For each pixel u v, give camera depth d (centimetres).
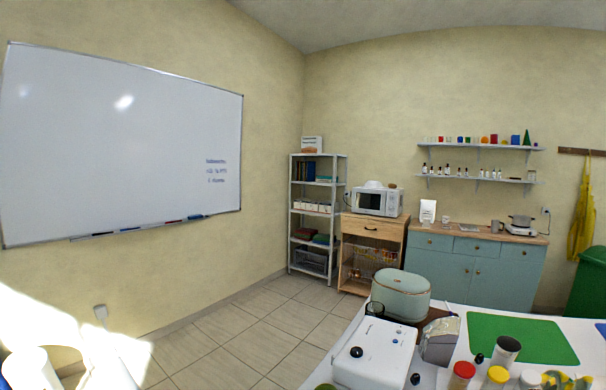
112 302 112.5
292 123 271.3
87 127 97.2
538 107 151.3
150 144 133.6
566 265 141.9
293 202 285.7
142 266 133.0
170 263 152.0
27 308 65.8
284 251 276.3
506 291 144.3
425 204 201.2
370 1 167.5
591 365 30.8
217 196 186.5
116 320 113.2
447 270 171.5
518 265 139.6
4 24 43.0
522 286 137.1
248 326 171.4
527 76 152.9
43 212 78.7
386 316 77.7
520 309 136.8
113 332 110.1
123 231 115.5
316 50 269.4
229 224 201.3
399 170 230.3
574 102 130.3
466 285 162.8
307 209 259.9
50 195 82.0
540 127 152.5
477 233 160.4
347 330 70.8
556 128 143.8
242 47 192.4
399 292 71.4
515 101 162.9
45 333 71.9
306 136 261.6
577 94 127.3
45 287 77.2
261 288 237.6
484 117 180.9
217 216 189.3
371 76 237.4
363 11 183.4
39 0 54.5
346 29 217.6
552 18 119.3
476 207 191.3
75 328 88.7
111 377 90.7
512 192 172.0
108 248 113.1
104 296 108.3
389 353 48.8
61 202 87.6
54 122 80.3
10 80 54.8
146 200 134.3
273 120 241.7
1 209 58.3
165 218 147.1
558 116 141.3
